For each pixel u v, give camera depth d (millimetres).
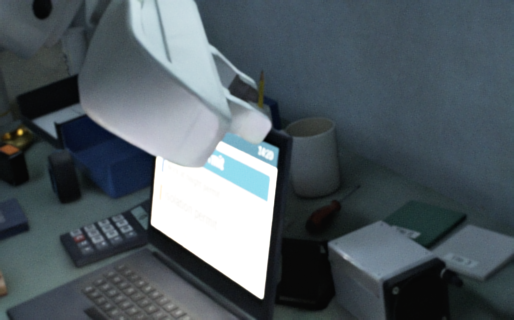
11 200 1717
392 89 1626
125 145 1896
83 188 1757
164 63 534
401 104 1617
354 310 1246
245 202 1251
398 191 1547
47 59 2749
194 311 1299
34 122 2087
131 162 1687
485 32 1379
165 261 1423
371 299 1194
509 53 1348
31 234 1624
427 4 1476
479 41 1396
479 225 1408
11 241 1612
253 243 1239
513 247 1322
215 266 1316
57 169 1691
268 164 1207
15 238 1620
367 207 1516
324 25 1751
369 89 1687
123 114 539
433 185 1605
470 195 1525
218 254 1309
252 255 1242
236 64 2106
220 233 1303
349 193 1536
